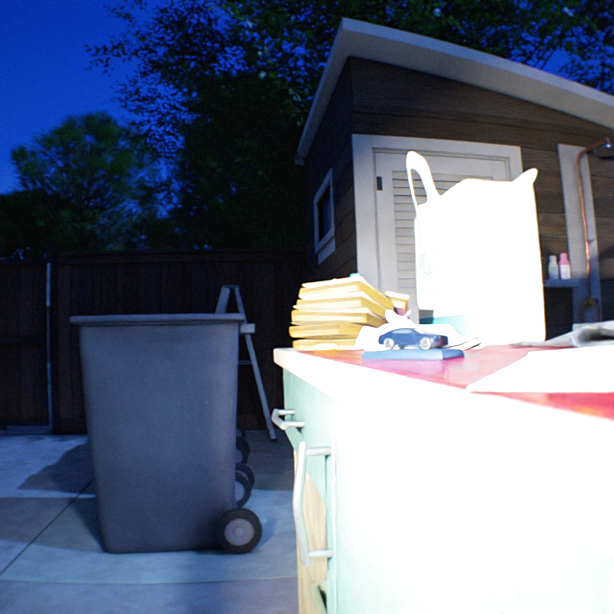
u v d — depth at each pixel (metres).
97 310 4.828
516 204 0.924
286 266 5.085
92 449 1.980
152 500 2.015
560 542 0.155
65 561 1.877
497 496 0.202
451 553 0.246
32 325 4.657
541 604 0.162
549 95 3.006
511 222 0.922
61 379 4.729
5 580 1.658
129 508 1.997
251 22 4.006
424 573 0.293
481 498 0.216
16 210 35.298
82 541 2.102
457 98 3.056
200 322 2.038
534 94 3.037
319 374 0.563
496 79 2.958
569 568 0.149
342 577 0.543
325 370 0.524
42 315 4.628
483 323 0.897
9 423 4.528
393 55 2.900
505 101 3.106
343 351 0.789
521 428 0.158
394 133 2.977
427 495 0.282
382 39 2.748
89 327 1.970
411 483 0.310
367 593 0.431
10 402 4.587
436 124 3.020
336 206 3.469
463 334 0.966
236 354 2.105
